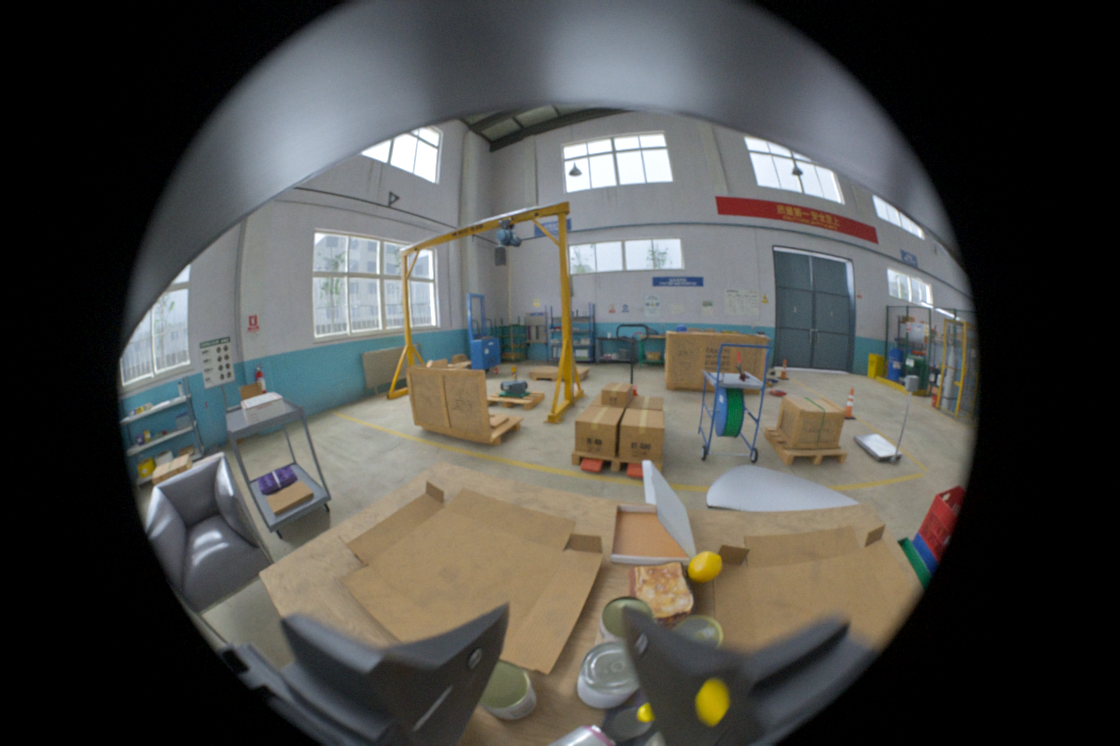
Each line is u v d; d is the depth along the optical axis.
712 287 6.446
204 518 0.466
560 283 3.691
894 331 3.468
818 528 0.385
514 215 3.662
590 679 0.176
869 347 4.406
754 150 4.725
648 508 0.612
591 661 0.202
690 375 4.346
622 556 0.466
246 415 0.962
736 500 1.462
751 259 5.782
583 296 7.968
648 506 0.643
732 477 1.725
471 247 7.381
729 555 0.392
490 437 2.656
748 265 5.863
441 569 0.450
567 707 0.180
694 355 4.251
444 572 0.443
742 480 1.641
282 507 1.167
